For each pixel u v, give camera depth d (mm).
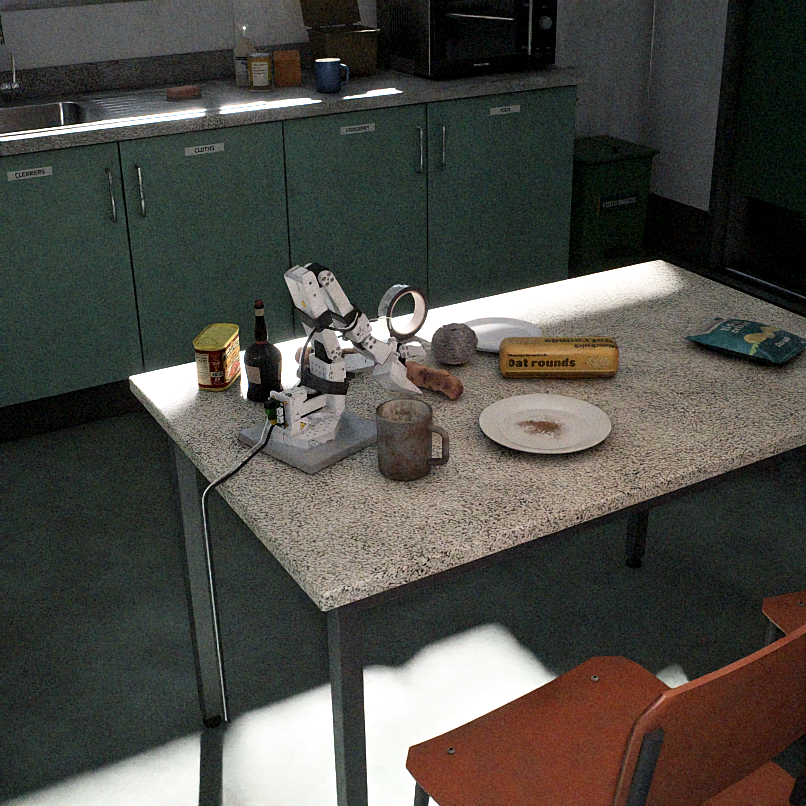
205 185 3276
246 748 2150
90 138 3036
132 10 3551
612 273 2386
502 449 1670
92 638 2465
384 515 1504
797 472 3105
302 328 3621
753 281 4540
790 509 2927
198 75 3721
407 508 1520
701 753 1140
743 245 4556
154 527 2883
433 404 1813
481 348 1986
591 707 1581
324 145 3424
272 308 3539
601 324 2121
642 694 1600
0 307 3099
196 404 1823
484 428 1691
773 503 2956
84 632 2484
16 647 2436
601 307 2203
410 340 2059
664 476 1591
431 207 3703
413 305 3810
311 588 1366
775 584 2621
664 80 4648
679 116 4621
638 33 4606
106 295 3244
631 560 2701
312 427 1675
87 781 2071
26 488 3072
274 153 3350
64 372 3264
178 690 2305
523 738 1527
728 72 4328
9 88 3340
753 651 2397
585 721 1556
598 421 1720
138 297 3297
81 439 3336
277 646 2435
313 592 1363
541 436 1691
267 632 2481
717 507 2942
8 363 3168
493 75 3738
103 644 2445
